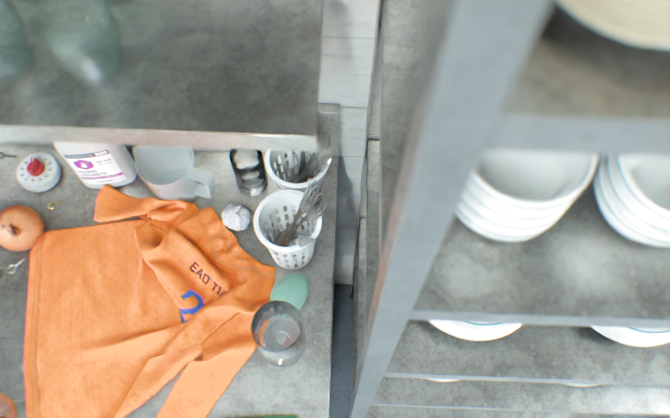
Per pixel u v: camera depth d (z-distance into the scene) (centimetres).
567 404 128.4
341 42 91.0
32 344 100.1
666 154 33.0
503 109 30.3
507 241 66.2
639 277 64.8
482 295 63.4
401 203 39.7
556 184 60.2
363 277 139.3
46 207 111.2
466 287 63.8
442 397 128.3
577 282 64.3
